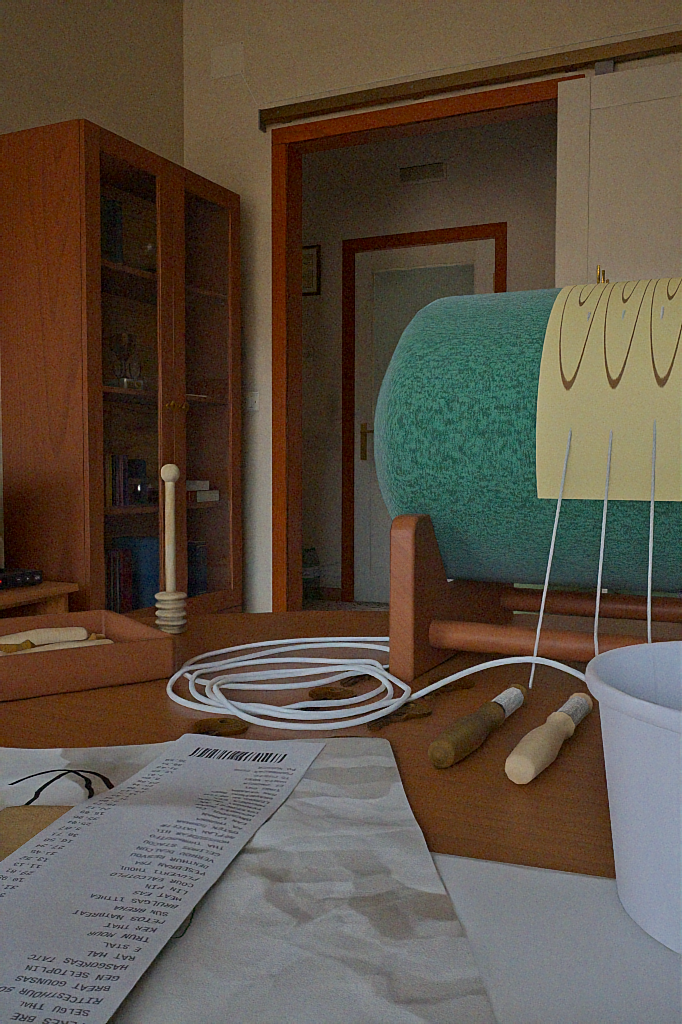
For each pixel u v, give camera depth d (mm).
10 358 2927
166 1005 185
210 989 190
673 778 199
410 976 195
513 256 4975
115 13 3419
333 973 196
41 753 348
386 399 489
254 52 3666
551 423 441
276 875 243
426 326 494
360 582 5497
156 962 201
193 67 3795
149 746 354
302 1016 181
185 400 3265
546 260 4899
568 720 362
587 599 585
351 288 5391
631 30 3039
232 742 357
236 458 3585
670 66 2925
